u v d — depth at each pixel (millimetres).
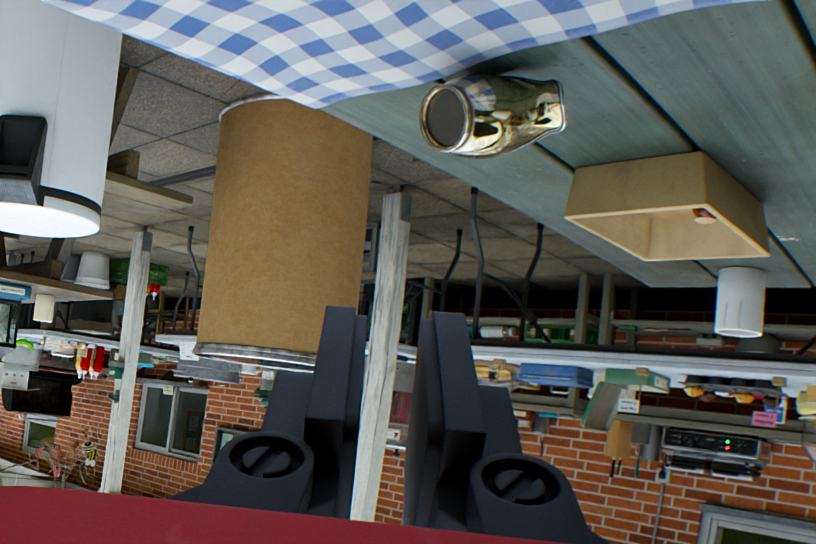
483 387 110
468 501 84
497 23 491
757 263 894
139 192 2336
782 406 2281
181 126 2911
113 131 2506
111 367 4888
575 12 448
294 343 2415
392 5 503
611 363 2386
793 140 525
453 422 90
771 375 1911
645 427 3701
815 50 413
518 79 560
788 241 773
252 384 7283
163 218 4592
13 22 1656
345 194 2420
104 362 9604
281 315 2420
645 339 4115
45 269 2678
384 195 3193
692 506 3775
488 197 3078
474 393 95
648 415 3662
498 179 827
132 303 4854
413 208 3480
